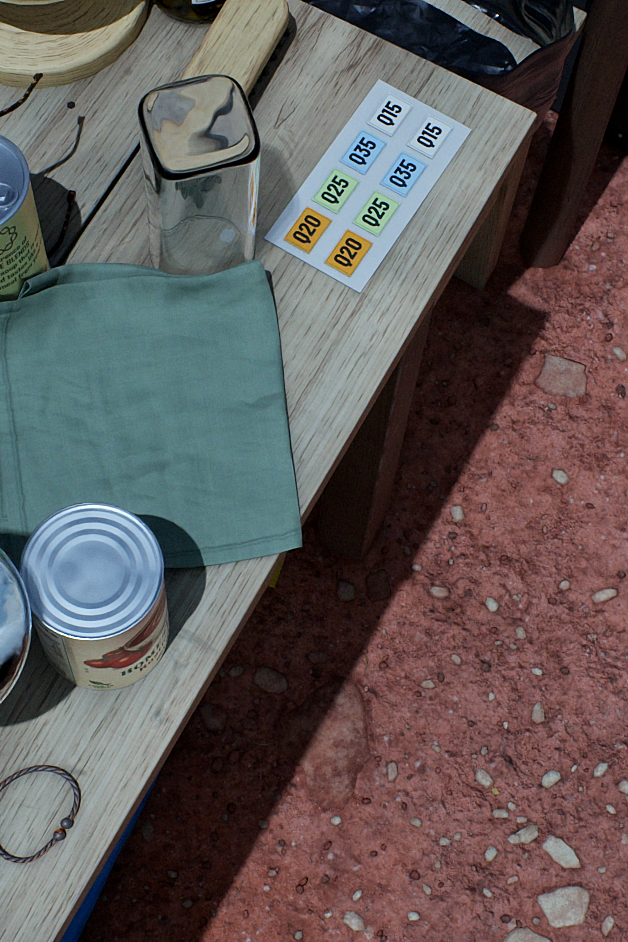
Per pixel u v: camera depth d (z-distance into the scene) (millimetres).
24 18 1246
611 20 1666
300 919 1850
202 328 1192
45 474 1152
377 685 1942
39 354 1180
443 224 1232
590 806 1904
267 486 1154
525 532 2011
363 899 1859
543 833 1890
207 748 1909
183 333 1190
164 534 1143
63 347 1183
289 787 1898
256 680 1934
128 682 1102
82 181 1232
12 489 1147
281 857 1871
